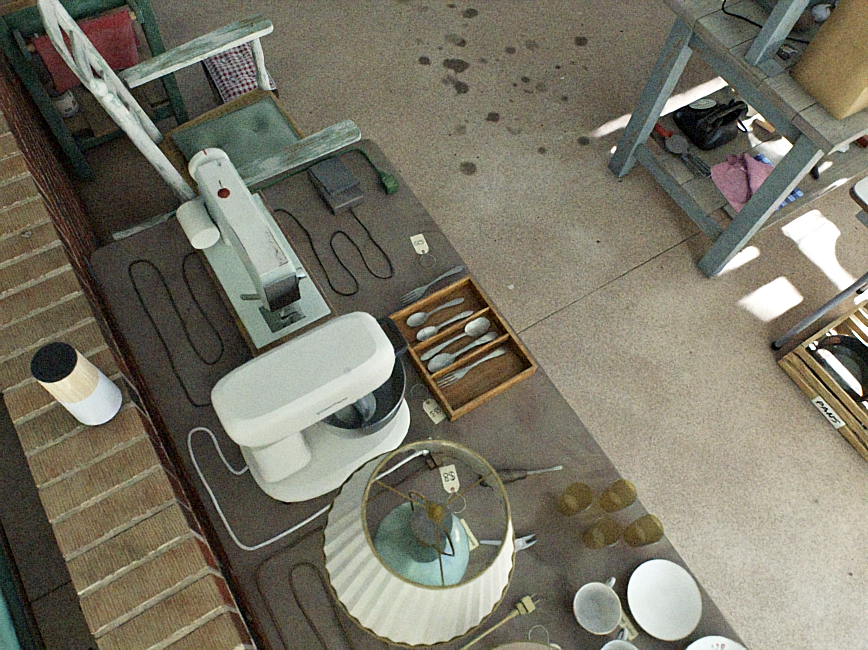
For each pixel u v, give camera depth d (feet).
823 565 6.804
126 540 3.754
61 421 4.034
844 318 7.554
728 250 7.779
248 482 4.388
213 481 4.375
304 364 3.565
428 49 9.781
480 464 3.138
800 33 6.526
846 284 8.410
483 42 9.929
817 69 5.978
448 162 8.845
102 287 4.955
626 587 4.256
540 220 8.522
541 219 8.530
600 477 4.569
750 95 6.646
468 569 4.239
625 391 7.529
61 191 6.372
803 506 7.070
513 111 9.341
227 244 4.937
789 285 8.341
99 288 5.380
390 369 3.804
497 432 4.664
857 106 5.976
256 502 4.334
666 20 10.451
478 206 8.553
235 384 3.487
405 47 9.766
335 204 5.323
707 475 7.152
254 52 6.949
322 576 4.144
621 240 8.470
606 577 4.275
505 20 10.183
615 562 4.321
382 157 5.699
